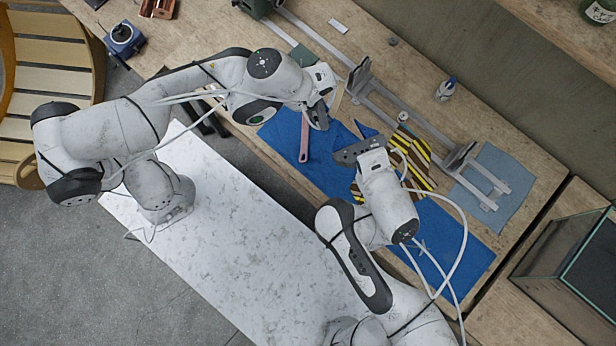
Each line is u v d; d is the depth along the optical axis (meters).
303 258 1.455
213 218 1.489
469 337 1.785
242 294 1.427
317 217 0.882
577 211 1.308
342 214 0.851
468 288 1.254
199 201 1.504
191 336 1.978
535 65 1.118
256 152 1.983
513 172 1.338
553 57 1.054
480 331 1.225
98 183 0.846
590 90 1.049
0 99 2.176
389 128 1.375
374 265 0.799
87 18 1.545
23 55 2.228
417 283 1.259
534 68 1.129
